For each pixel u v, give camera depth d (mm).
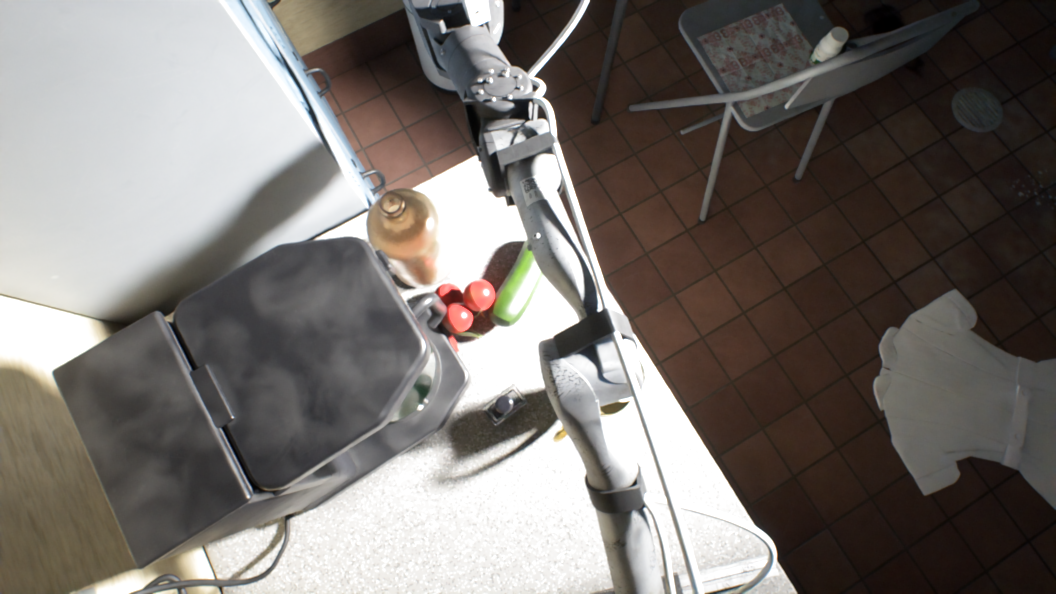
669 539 701
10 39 386
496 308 718
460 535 702
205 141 562
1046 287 1721
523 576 691
